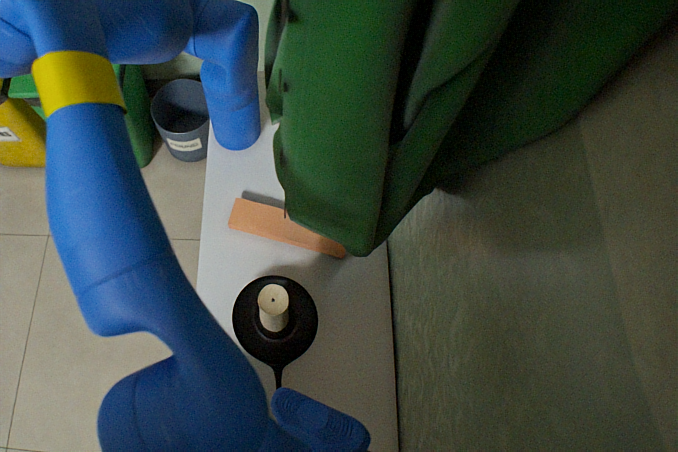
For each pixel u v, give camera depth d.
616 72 0.275
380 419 0.796
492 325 0.443
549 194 0.349
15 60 0.389
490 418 0.439
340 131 0.382
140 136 1.567
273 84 0.511
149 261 0.324
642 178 0.254
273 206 0.954
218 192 0.979
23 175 1.771
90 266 0.320
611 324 0.276
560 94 0.292
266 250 0.923
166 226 1.632
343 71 0.337
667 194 0.238
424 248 0.670
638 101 0.258
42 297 1.592
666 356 0.240
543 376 0.349
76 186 0.326
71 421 1.440
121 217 0.326
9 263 1.650
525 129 0.349
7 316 1.582
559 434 0.326
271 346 0.831
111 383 1.467
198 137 1.569
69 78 0.334
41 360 1.517
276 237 0.911
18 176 1.772
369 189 0.444
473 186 0.497
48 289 1.599
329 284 0.886
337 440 0.423
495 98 0.402
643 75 0.255
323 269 0.898
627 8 0.227
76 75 0.337
